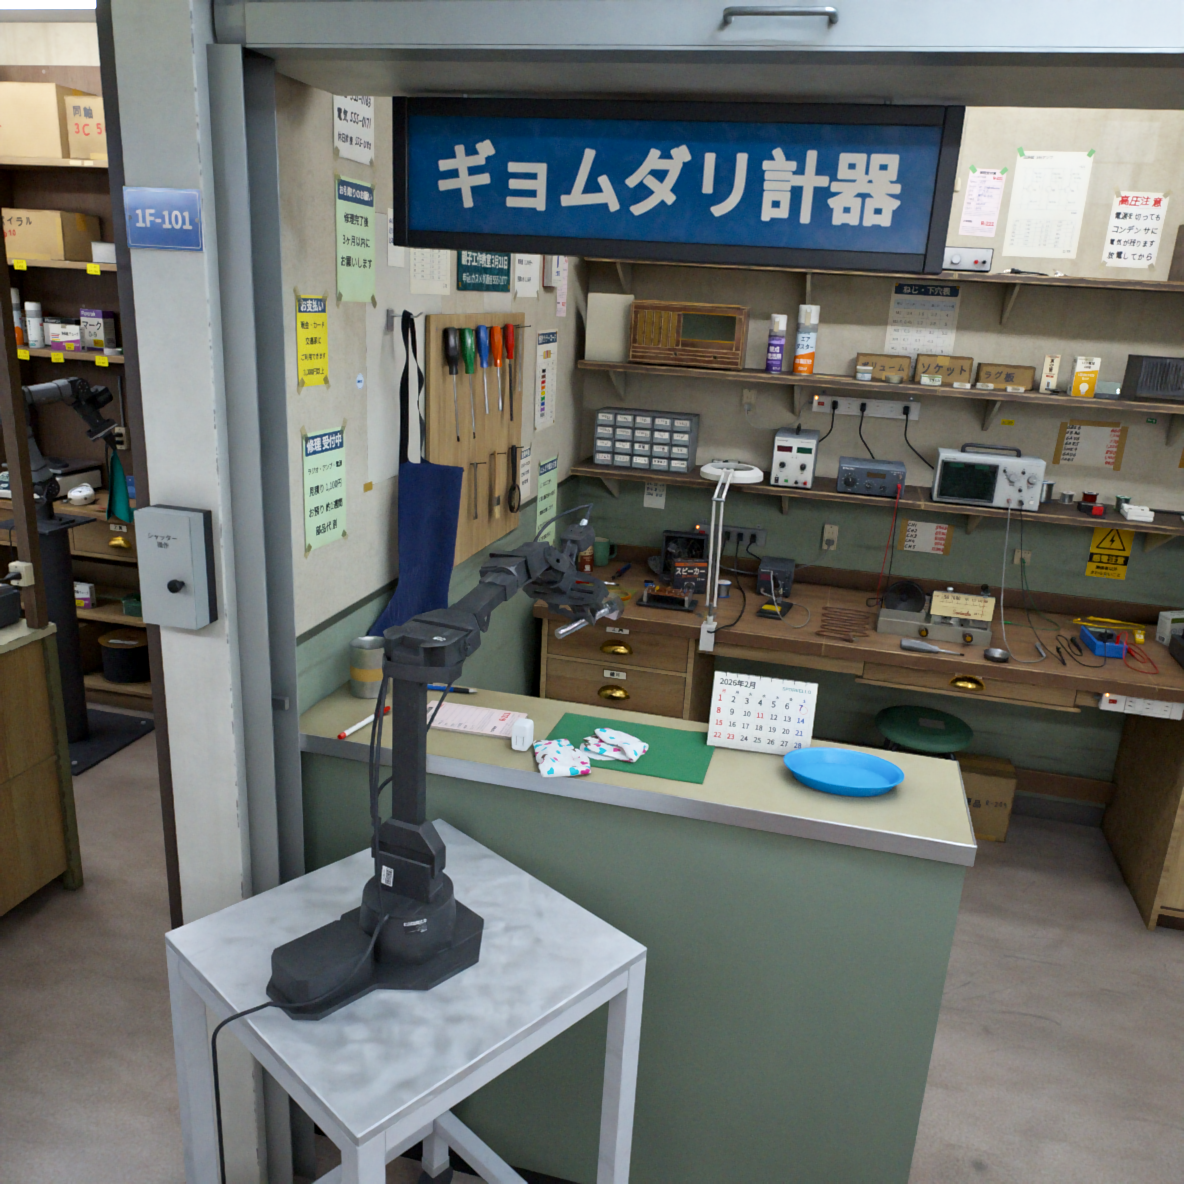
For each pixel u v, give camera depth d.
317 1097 1.119
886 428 3.260
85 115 3.381
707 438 3.410
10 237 3.596
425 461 2.054
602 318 3.193
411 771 1.299
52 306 3.876
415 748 1.288
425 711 1.288
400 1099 1.118
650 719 1.874
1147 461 3.100
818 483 3.219
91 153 3.414
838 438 3.305
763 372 3.142
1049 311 3.052
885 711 3.192
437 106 1.520
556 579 1.603
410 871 1.332
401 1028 1.224
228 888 1.644
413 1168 1.971
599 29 1.184
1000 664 2.750
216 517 1.456
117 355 3.637
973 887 3.046
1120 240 2.954
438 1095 1.150
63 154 3.458
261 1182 1.825
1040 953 2.750
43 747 2.610
